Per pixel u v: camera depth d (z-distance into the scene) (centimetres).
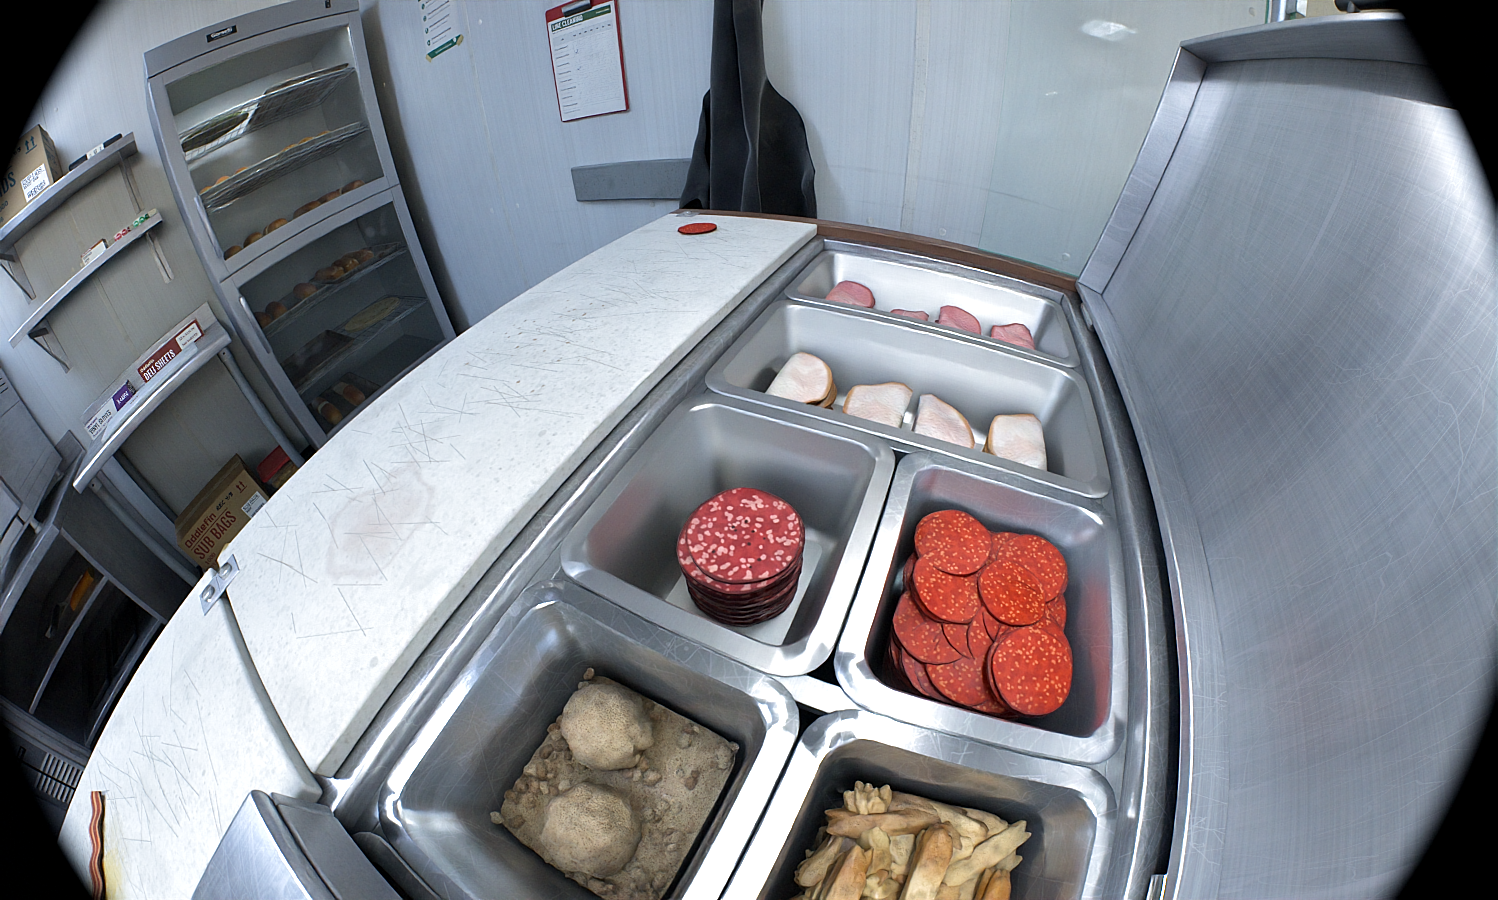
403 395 31.7
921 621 23.3
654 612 21.2
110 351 50.5
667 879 16.3
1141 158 30.3
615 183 96.7
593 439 27.4
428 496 23.3
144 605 48.4
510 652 20.1
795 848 18.9
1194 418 22.2
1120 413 28.7
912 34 52.7
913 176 71.7
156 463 77.4
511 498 23.1
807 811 17.8
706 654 19.5
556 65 78.2
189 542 78.4
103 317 44.3
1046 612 22.0
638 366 31.7
